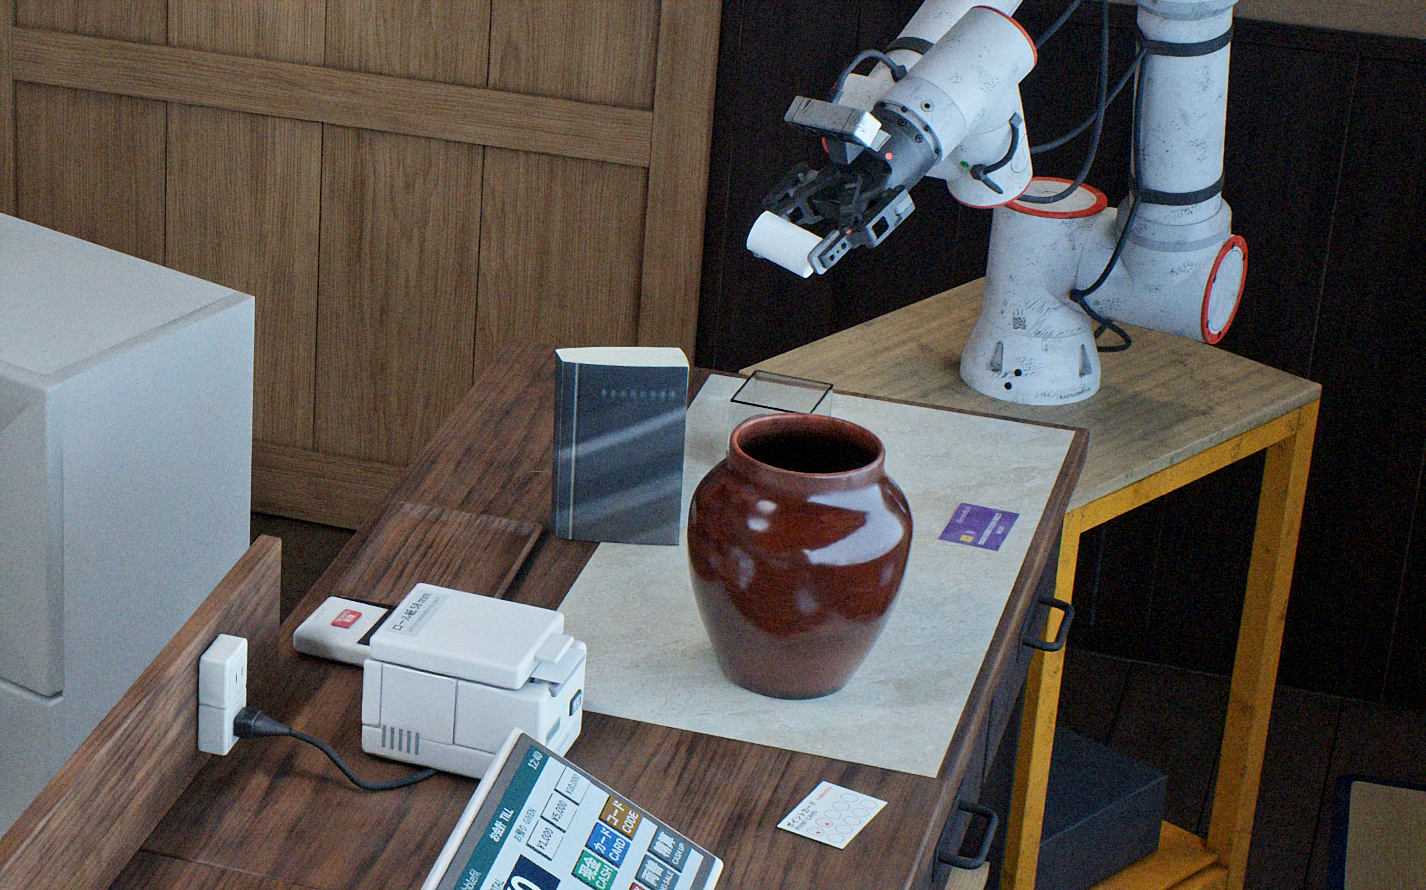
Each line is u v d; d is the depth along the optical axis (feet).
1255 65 14.720
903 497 9.511
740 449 9.615
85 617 13.021
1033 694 12.179
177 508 13.260
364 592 10.169
